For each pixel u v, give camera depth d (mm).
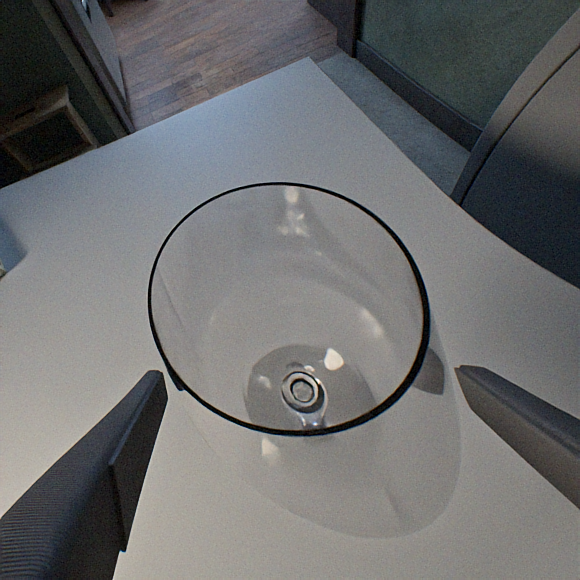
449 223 286
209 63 1874
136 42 2330
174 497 248
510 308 247
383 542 212
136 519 249
